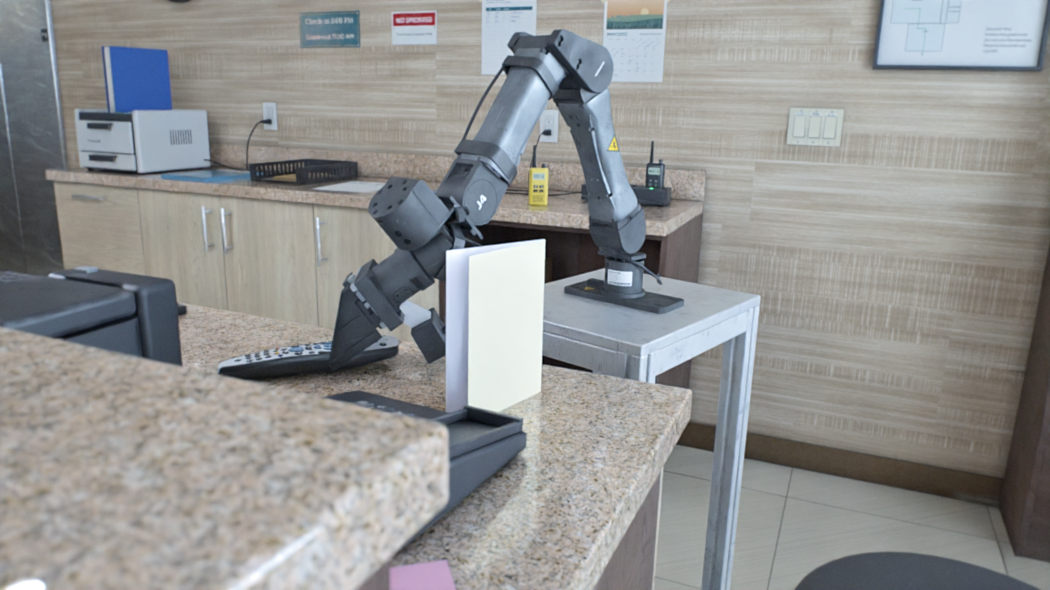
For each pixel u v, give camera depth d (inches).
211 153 133.38
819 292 97.60
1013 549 84.29
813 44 91.72
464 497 24.38
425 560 21.43
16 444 11.52
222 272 111.48
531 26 105.59
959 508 93.60
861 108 91.08
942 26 85.59
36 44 151.98
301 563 9.42
